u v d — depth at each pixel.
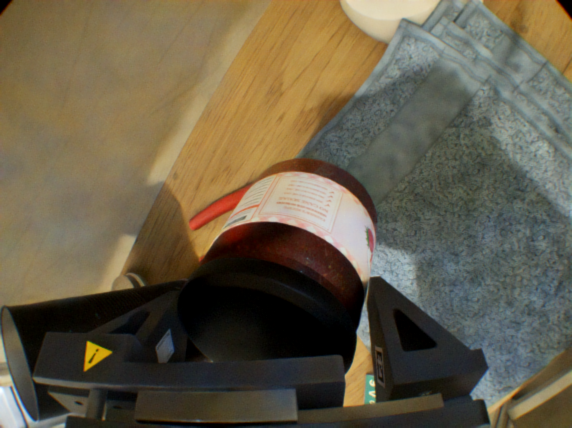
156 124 0.372
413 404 0.085
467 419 0.073
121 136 0.353
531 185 0.200
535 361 0.197
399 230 0.253
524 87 0.199
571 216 0.184
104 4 0.241
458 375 0.106
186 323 0.135
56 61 0.249
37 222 0.352
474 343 0.223
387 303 0.131
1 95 0.231
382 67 0.251
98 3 0.236
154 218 0.440
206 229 0.387
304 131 0.313
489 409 0.229
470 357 0.110
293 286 0.110
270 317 0.117
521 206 0.204
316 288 0.113
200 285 0.120
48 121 0.284
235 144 0.359
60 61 0.252
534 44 0.199
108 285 0.516
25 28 0.206
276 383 0.086
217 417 0.082
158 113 0.363
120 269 0.509
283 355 0.129
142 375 0.089
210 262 0.123
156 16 0.280
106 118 0.326
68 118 0.297
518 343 0.206
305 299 0.110
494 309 0.216
